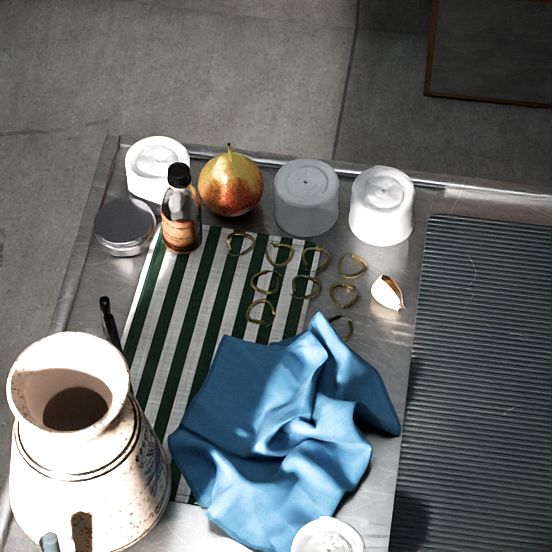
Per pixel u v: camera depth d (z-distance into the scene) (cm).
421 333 164.3
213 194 170.1
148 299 167.0
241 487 149.7
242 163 169.6
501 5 281.4
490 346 163.4
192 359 162.6
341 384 158.4
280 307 166.5
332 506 151.2
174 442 154.9
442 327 164.8
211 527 151.8
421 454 155.9
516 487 153.9
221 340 162.6
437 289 167.6
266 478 154.4
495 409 159.0
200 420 156.5
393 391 160.9
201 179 171.2
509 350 163.2
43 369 137.8
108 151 178.3
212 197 170.3
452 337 164.1
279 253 170.6
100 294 167.6
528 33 285.6
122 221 170.4
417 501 152.9
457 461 155.5
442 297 167.0
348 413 152.8
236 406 159.0
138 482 141.4
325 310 166.7
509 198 175.7
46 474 137.6
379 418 155.8
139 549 150.3
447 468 155.0
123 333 164.4
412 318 166.2
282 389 159.6
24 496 142.1
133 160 172.1
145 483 142.5
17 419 140.6
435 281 168.2
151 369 161.9
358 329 165.3
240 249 170.9
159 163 172.0
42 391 138.7
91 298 167.3
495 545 150.2
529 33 285.6
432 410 158.9
